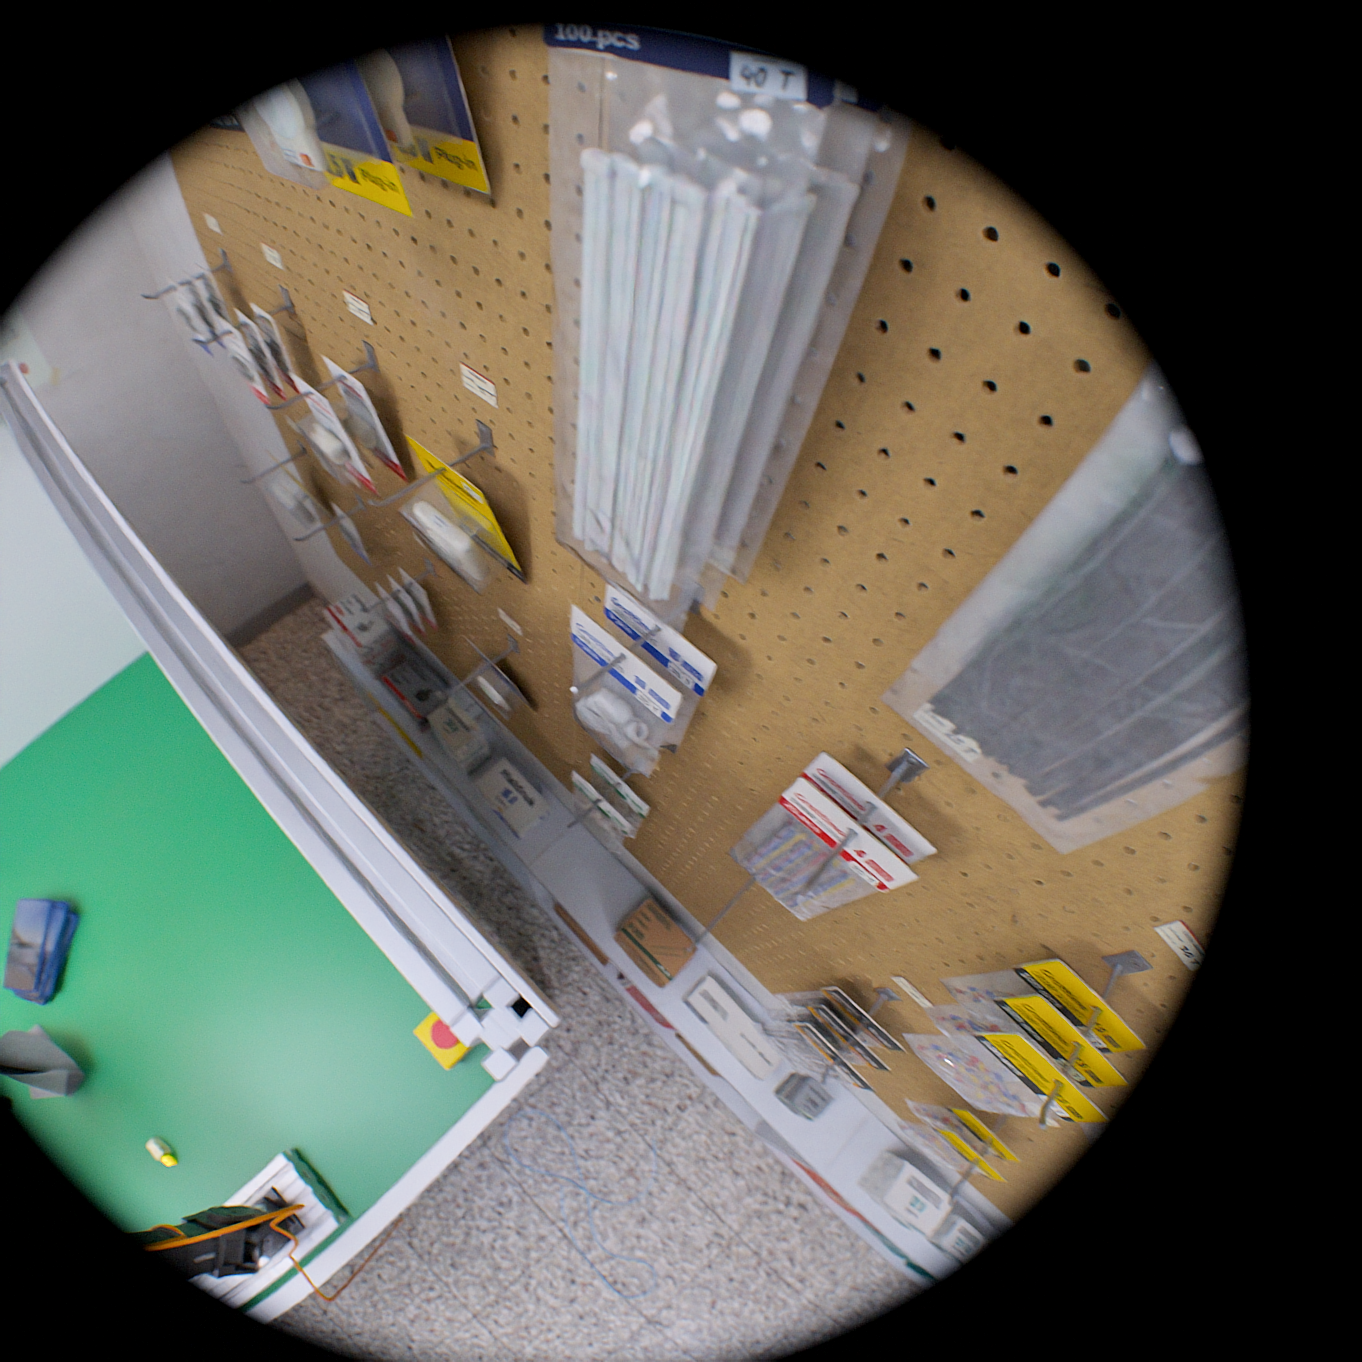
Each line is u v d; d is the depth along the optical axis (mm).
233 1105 765
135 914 885
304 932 881
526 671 833
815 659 376
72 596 930
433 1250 1287
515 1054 316
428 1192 1350
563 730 876
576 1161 1386
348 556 1249
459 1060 793
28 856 922
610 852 1242
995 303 181
